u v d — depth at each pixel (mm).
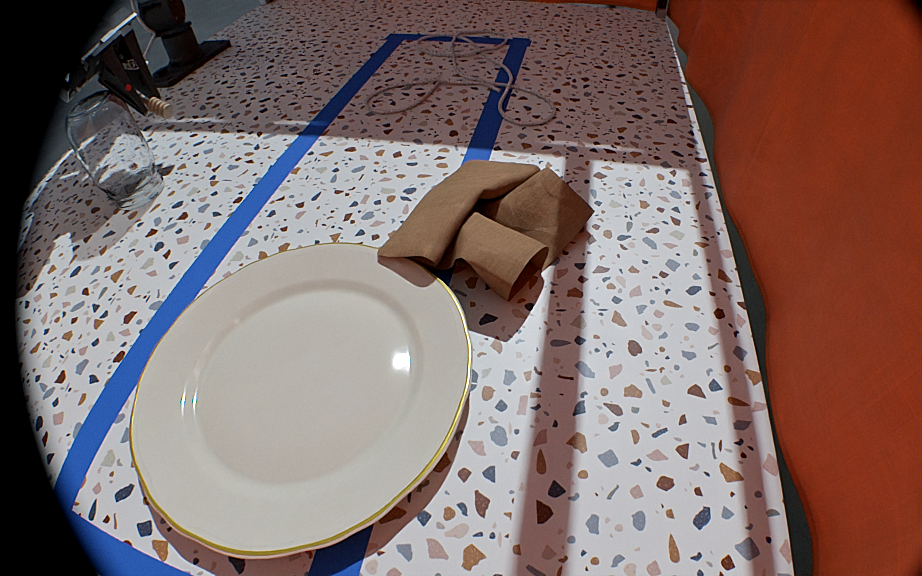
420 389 317
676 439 309
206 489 264
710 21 591
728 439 309
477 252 355
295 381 320
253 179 501
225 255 420
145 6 609
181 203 474
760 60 414
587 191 491
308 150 539
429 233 376
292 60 729
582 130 574
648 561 258
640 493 285
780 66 364
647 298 392
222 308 357
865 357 226
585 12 894
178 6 652
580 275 409
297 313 361
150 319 368
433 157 529
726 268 418
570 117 596
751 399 329
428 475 291
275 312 363
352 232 442
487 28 818
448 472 293
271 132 570
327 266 389
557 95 637
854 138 272
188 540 256
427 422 296
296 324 353
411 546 263
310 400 310
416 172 509
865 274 237
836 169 293
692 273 413
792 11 343
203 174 510
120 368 335
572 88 653
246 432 293
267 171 511
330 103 619
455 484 288
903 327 199
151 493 252
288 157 530
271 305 371
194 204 472
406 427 297
